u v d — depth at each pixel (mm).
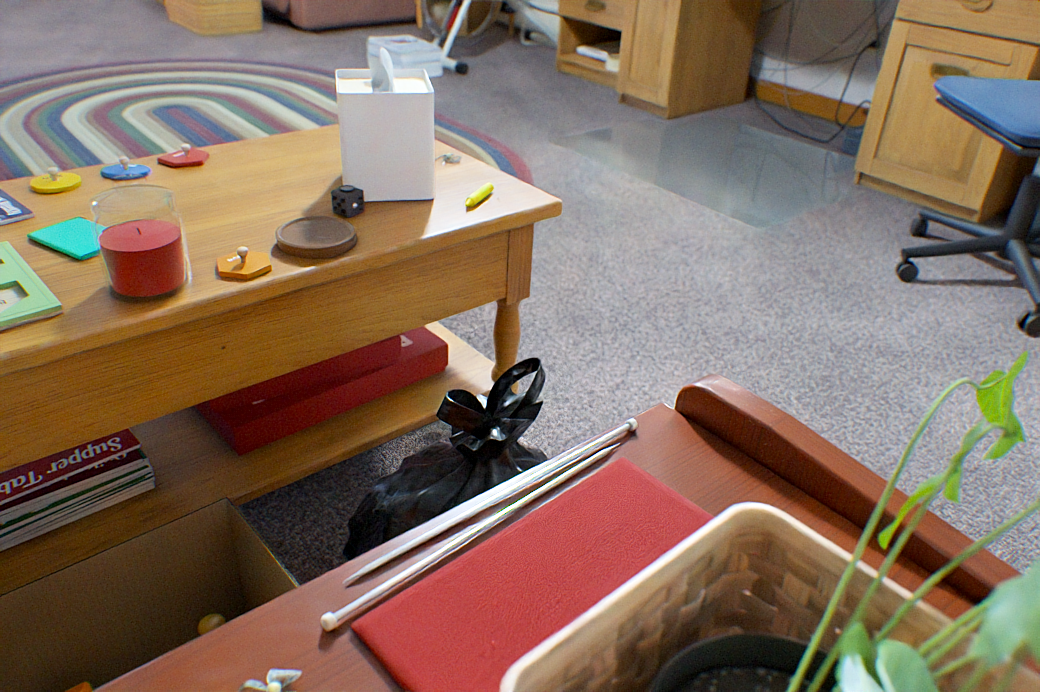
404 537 615
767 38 3424
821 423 1536
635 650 436
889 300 1978
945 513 1340
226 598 1044
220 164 1279
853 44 3150
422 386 1361
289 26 4330
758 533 469
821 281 2048
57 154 2538
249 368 1032
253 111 3018
